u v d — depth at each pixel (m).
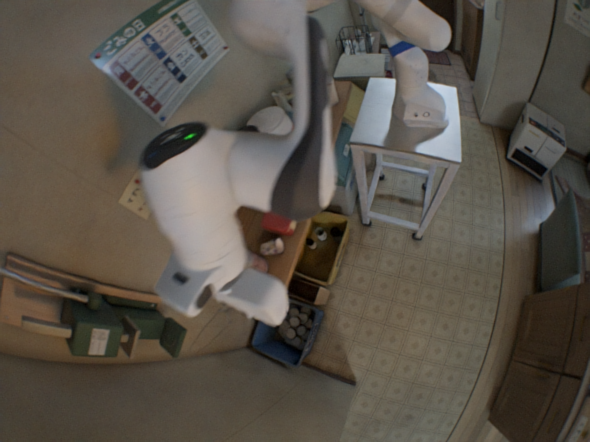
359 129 0.697
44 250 0.303
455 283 1.021
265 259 0.679
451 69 1.550
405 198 1.351
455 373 0.809
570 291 0.340
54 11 0.140
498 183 1.064
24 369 0.185
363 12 1.559
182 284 0.226
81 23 0.218
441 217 1.198
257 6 0.174
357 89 1.213
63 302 0.333
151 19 0.364
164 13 0.385
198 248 0.212
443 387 0.805
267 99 0.909
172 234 0.195
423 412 0.785
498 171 1.085
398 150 0.617
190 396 0.515
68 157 0.326
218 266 0.233
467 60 1.336
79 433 0.163
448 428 0.655
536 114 0.680
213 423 0.427
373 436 0.832
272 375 0.899
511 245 0.905
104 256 0.450
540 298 0.560
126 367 0.490
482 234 1.032
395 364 0.995
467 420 0.619
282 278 0.632
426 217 0.906
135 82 0.413
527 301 0.674
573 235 0.381
